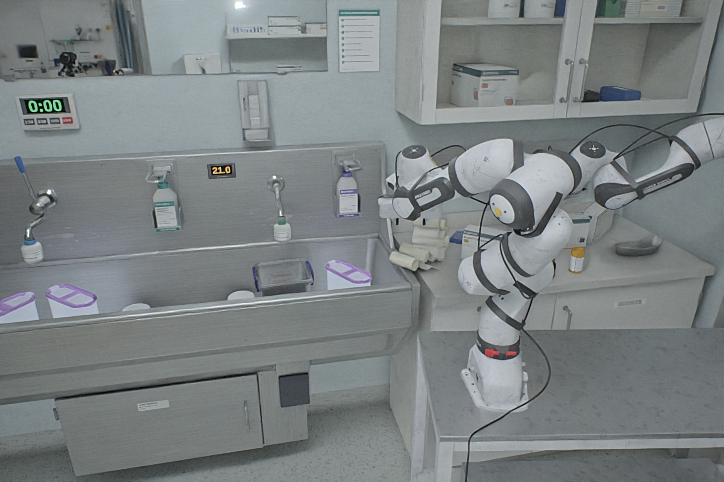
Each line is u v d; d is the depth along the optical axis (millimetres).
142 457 2093
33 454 2344
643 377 1544
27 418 2294
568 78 1853
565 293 1922
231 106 1975
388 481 2206
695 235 2116
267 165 2011
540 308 1925
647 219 2367
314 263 2181
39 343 1593
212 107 1962
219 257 2094
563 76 1847
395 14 1969
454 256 2080
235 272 2124
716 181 2000
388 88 2069
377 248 2171
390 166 2194
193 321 1669
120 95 1883
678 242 2204
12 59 1767
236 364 1816
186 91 1923
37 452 2351
